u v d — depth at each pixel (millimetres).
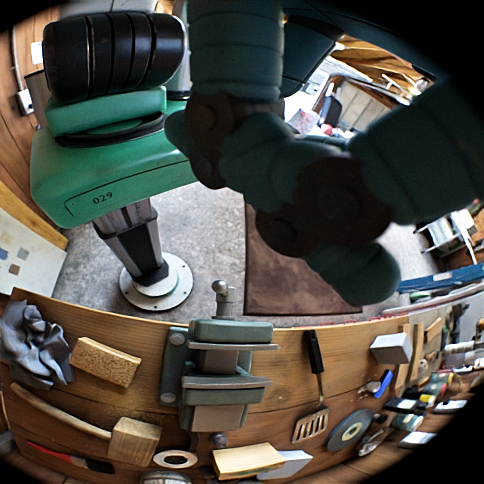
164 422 195
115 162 133
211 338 177
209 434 186
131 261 819
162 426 189
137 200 191
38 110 140
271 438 178
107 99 125
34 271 913
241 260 1405
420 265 1792
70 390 198
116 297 1145
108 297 1136
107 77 81
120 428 146
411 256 1834
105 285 1172
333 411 209
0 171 562
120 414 192
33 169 117
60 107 104
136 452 113
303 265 1451
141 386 232
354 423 165
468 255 1338
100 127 157
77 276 1167
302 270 1426
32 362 178
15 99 367
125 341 271
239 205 1684
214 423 133
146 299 1127
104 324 280
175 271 1152
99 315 286
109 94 122
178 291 1183
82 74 65
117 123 164
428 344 293
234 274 1341
